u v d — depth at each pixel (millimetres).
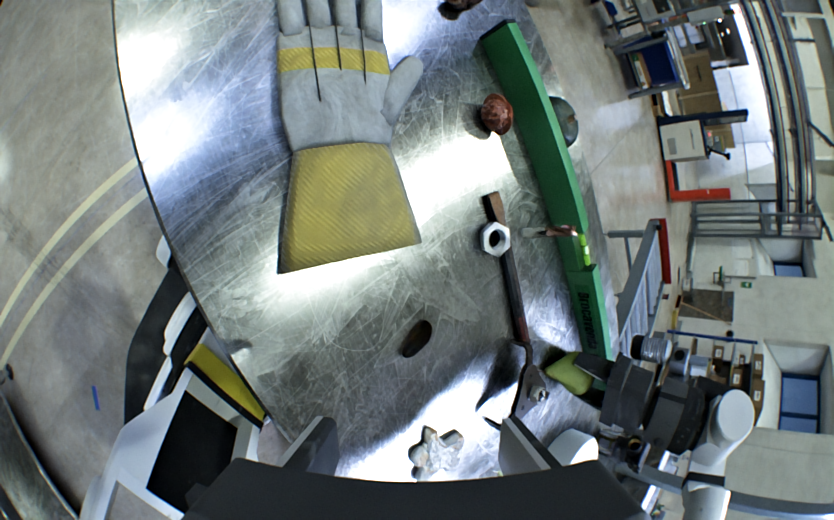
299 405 232
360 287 261
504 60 326
